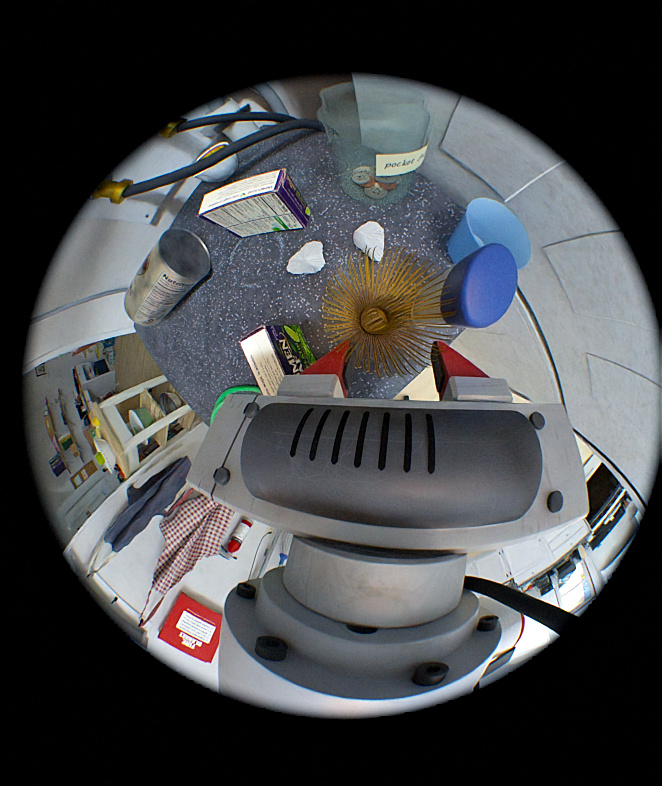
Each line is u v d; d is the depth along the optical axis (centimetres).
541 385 25.3
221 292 17.9
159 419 92.5
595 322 6.3
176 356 21.8
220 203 8.0
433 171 9.5
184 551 56.5
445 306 8.2
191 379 22.8
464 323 7.1
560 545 76.0
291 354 14.4
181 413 101.6
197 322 19.5
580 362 11.5
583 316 7.7
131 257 13.0
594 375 9.4
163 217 12.8
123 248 9.9
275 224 13.0
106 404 53.6
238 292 17.7
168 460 94.2
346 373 8.7
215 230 14.8
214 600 49.3
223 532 82.9
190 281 13.8
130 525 40.7
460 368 7.1
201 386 22.9
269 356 12.4
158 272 10.4
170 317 19.7
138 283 10.3
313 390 7.3
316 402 6.1
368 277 9.0
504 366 37.7
